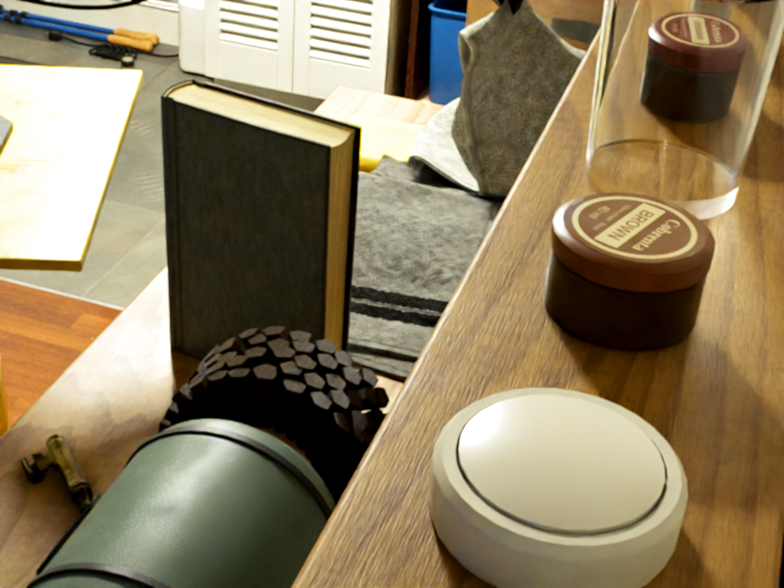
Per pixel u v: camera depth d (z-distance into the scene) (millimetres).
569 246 440
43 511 842
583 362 442
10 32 3852
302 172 860
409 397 418
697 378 438
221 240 926
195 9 3543
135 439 912
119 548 558
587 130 607
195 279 959
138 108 3446
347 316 954
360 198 1173
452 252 1123
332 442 676
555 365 439
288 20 3290
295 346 691
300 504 618
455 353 441
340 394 676
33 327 2536
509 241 511
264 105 896
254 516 593
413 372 430
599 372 437
